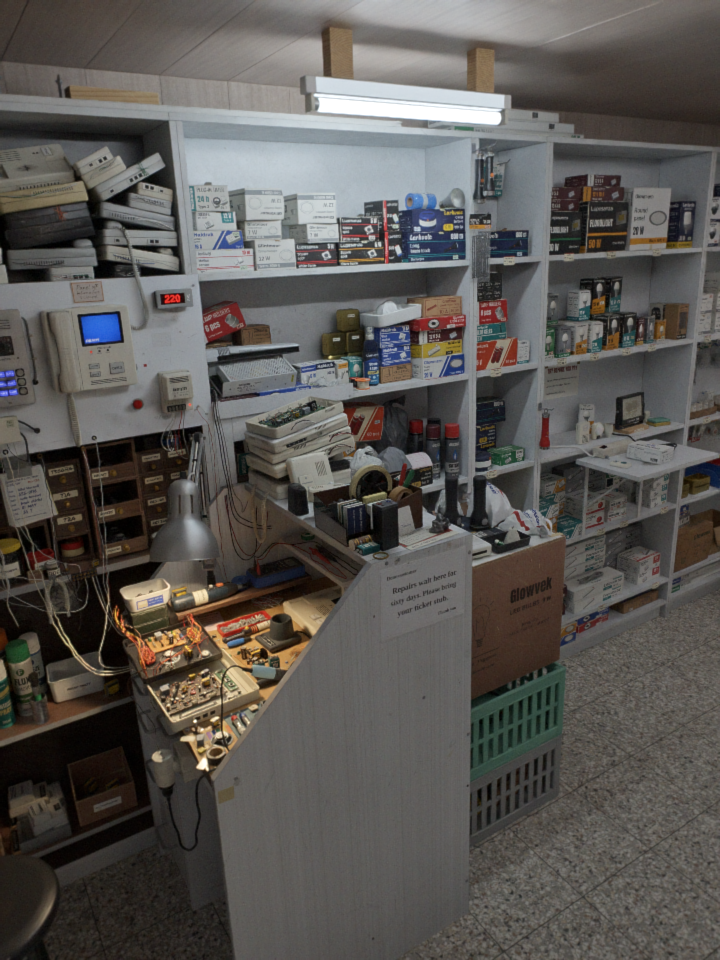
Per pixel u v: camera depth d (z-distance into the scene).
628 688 2.937
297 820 1.556
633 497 3.336
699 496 3.378
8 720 1.931
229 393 2.015
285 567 2.101
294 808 1.544
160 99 1.944
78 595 2.142
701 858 2.118
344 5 1.447
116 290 1.769
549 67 2.026
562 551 2.153
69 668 2.124
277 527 2.154
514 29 1.657
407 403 2.627
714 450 3.780
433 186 2.413
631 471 2.665
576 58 1.940
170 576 2.005
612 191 2.668
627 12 1.568
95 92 1.644
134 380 1.801
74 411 1.728
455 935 1.913
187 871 1.974
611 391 3.222
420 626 1.614
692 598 3.620
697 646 3.218
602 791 2.393
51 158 1.700
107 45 1.648
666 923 1.922
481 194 2.229
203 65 1.852
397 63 1.914
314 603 2.050
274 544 2.162
